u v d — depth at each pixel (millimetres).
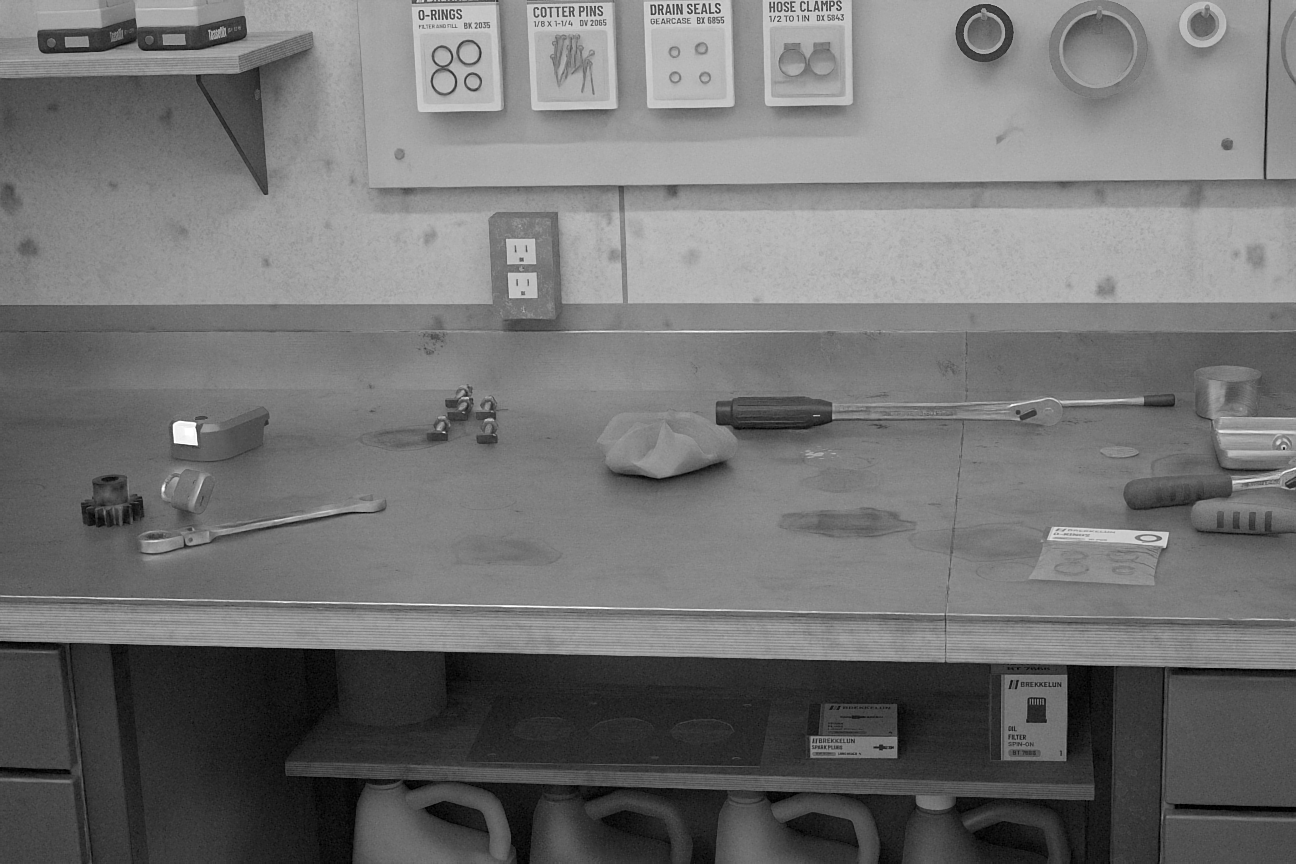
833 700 2694
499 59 2598
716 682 2751
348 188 2707
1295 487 2208
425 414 2626
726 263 2660
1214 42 2466
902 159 2573
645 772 2511
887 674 2716
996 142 2552
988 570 2024
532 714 2681
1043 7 2508
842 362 2657
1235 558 2031
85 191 2757
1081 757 2507
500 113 2630
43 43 2492
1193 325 2592
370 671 2648
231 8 2541
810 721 2563
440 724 2664
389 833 2712
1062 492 2244
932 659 1936
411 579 2055
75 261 2782
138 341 2783
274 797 2669
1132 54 2491
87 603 2043
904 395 2634
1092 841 2686
